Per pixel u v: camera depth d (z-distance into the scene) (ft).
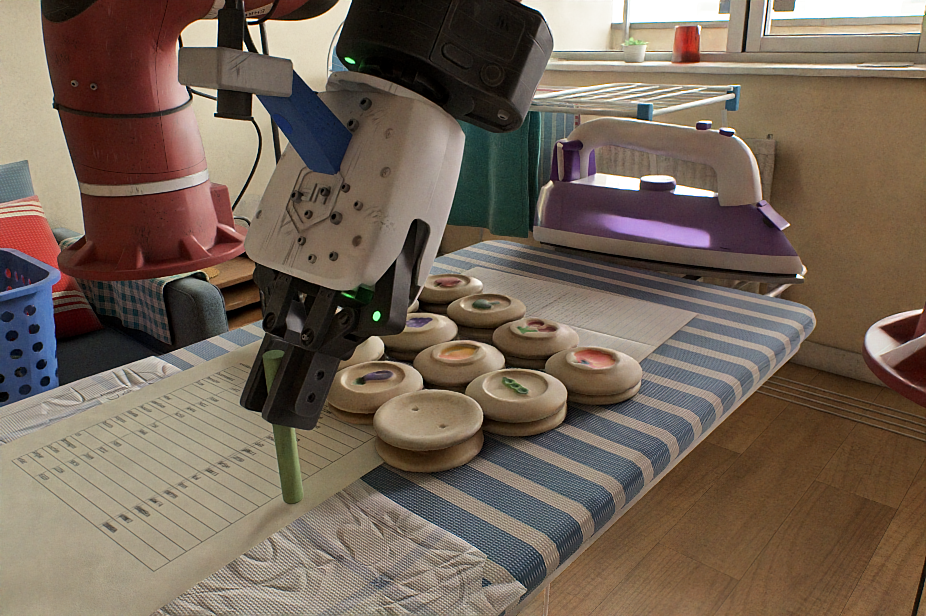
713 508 5.920
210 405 1.645
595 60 9.406
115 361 5.536
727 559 5.364
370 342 1.784
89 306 6.096
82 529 1.249
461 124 7.661
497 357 1.713
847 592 5.025
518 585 1.116
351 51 1.231
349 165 1.160
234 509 1.287
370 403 1.520
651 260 2.575
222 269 6.836
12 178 6.295
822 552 5.402
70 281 5.991
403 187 1.116
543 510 1.264
